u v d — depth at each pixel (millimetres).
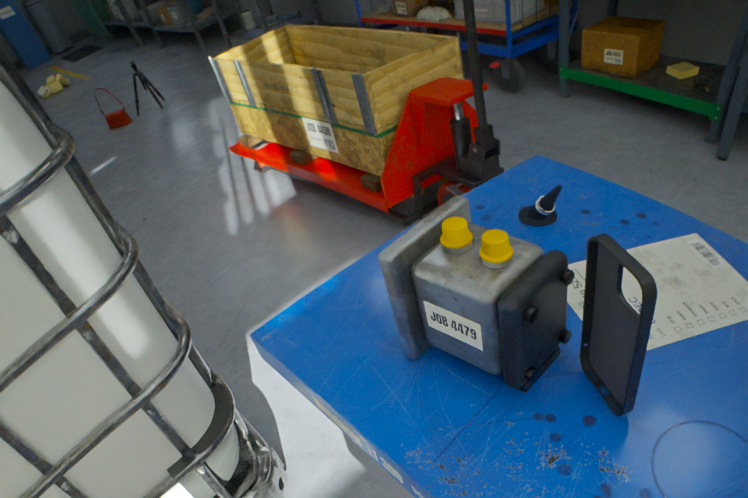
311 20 3489
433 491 452
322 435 1494
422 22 2443
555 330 459
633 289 525
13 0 6031
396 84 1499
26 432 828
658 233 567
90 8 5791
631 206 601
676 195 1781
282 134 2047
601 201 615
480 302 409
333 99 1611
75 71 5606
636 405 455
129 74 4725
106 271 791
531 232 602
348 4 3440
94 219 764
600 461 436
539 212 593
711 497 400
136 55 5228
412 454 475
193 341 1830
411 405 502
